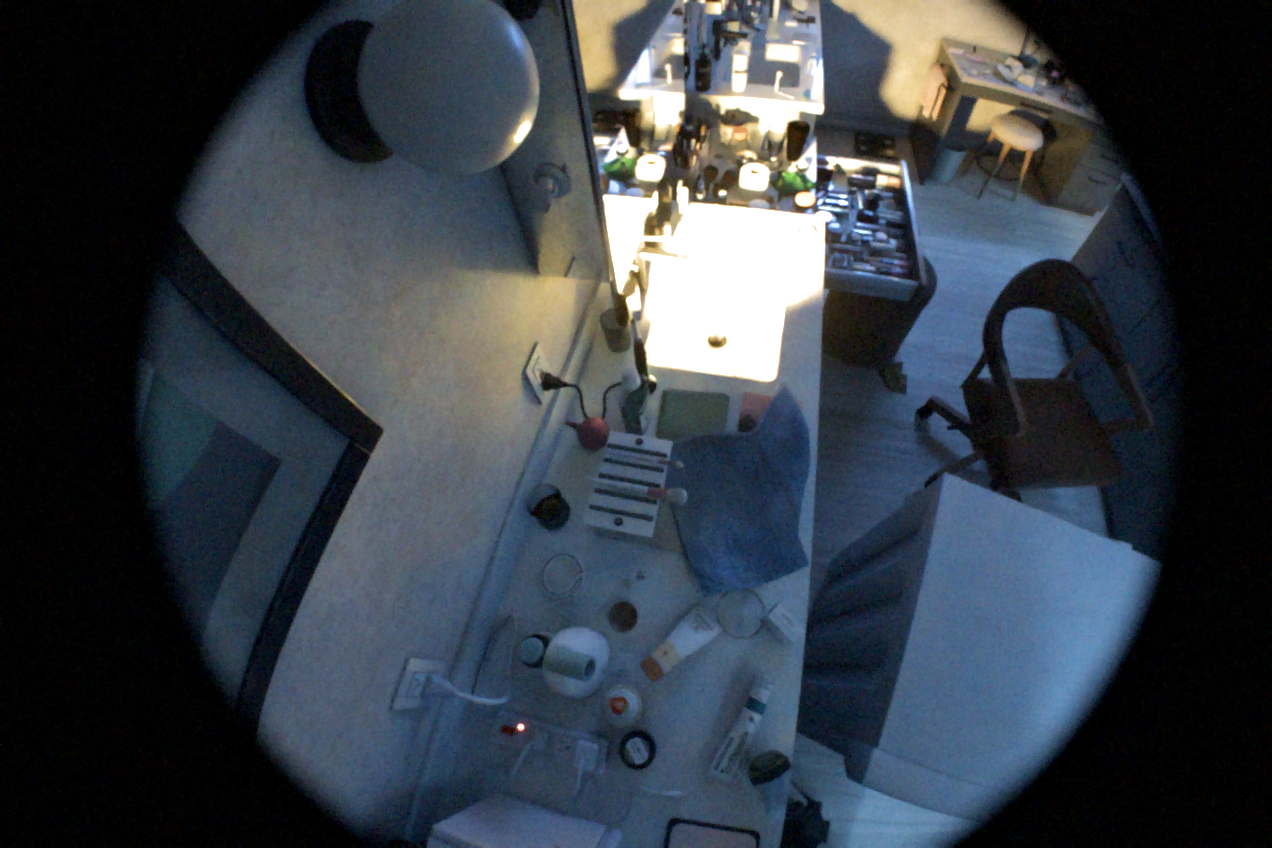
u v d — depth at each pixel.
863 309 1.899
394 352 0.493
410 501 0.559
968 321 2.295
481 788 0.689
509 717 0.720
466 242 0.589
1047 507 1.776
